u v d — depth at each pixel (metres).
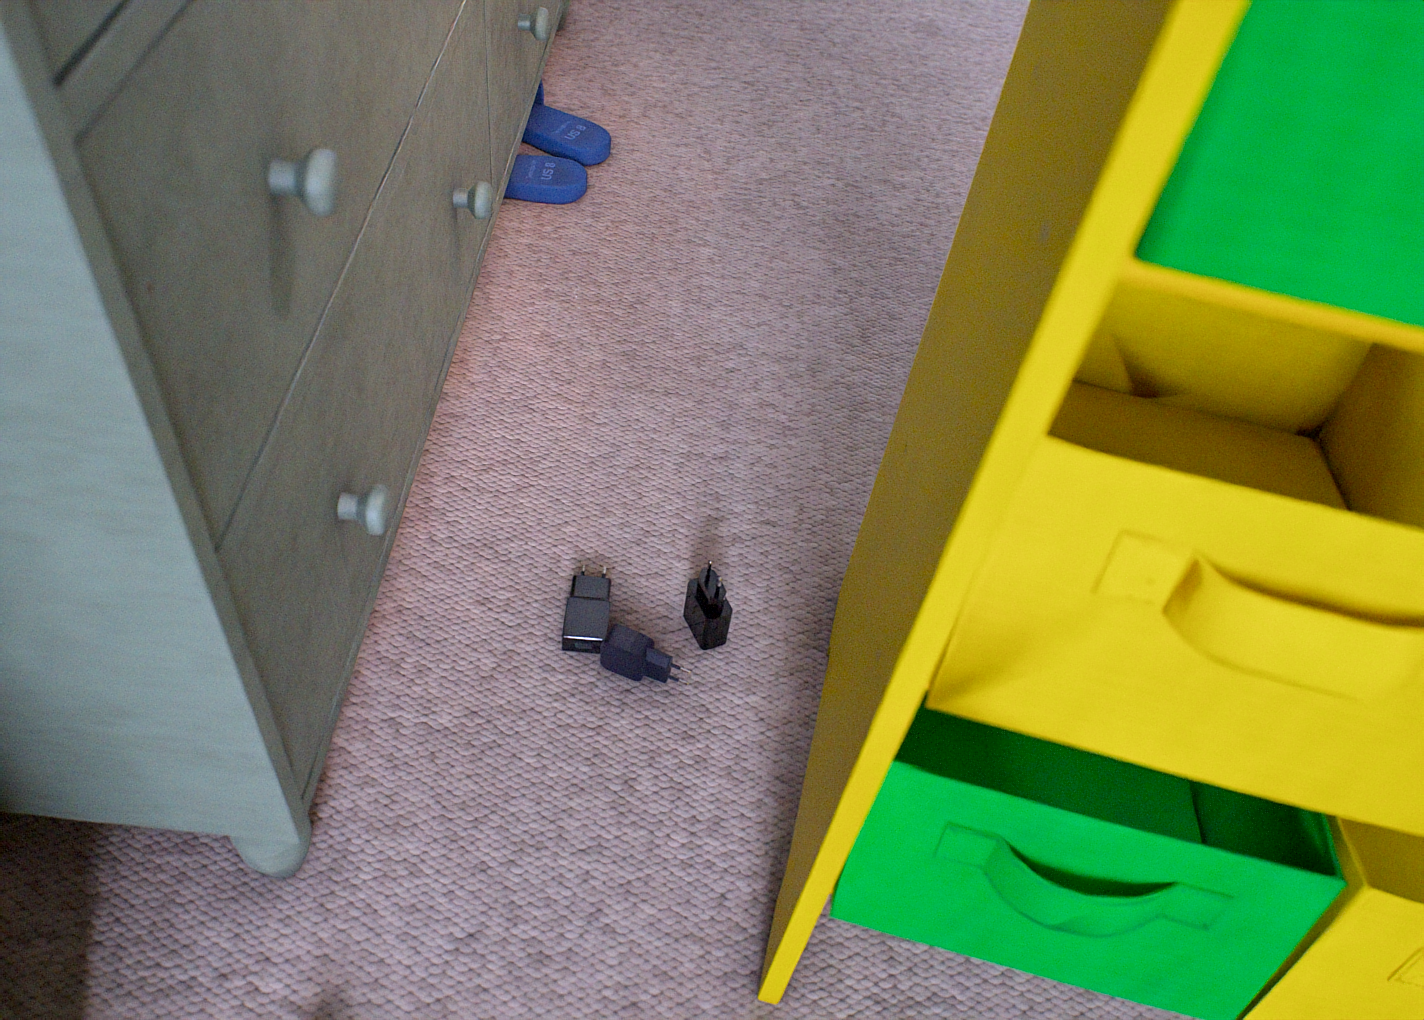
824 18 1.821
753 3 1.827
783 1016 0.803
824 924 0.850
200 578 0.523
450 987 0.790
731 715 0.959
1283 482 0.718
